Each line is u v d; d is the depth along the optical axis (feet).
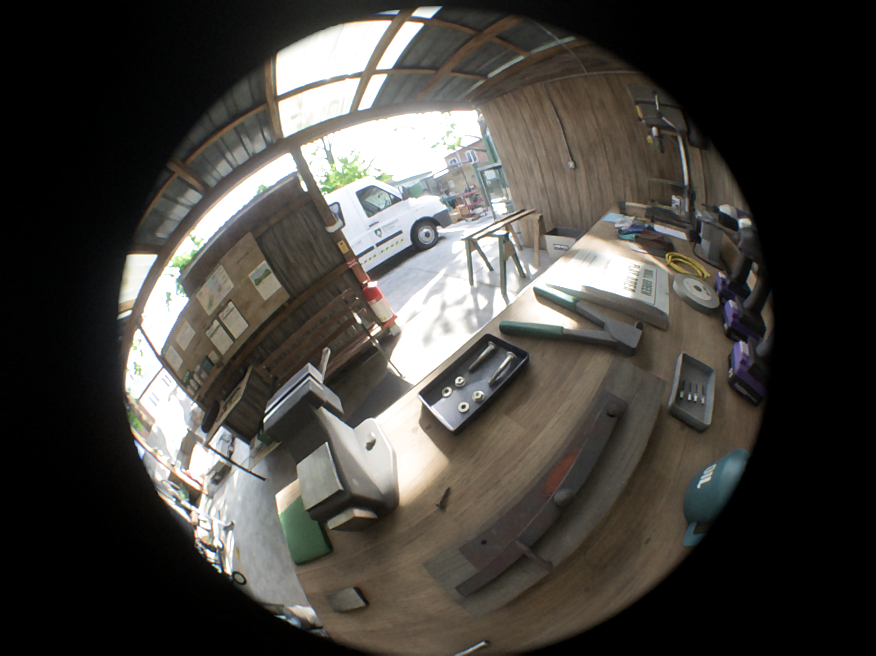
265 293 4.131
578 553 0.286
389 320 6.312
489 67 2.376
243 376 3.715
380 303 5.926
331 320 5.081
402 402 1.131
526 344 1.121
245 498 3.140
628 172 3.014
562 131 3.590
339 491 0.507
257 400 4.828
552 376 0.907
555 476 0.468
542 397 0.850
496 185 8.836
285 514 0.623
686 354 0.507
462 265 10.015
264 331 4.466
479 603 0.194
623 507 0.333
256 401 4.806
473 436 0.839
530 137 4.665
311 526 0.574
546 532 0.344
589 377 0.809
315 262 4.942
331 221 4.596
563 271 1.505
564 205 5.985
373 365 6.477
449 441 0.859
